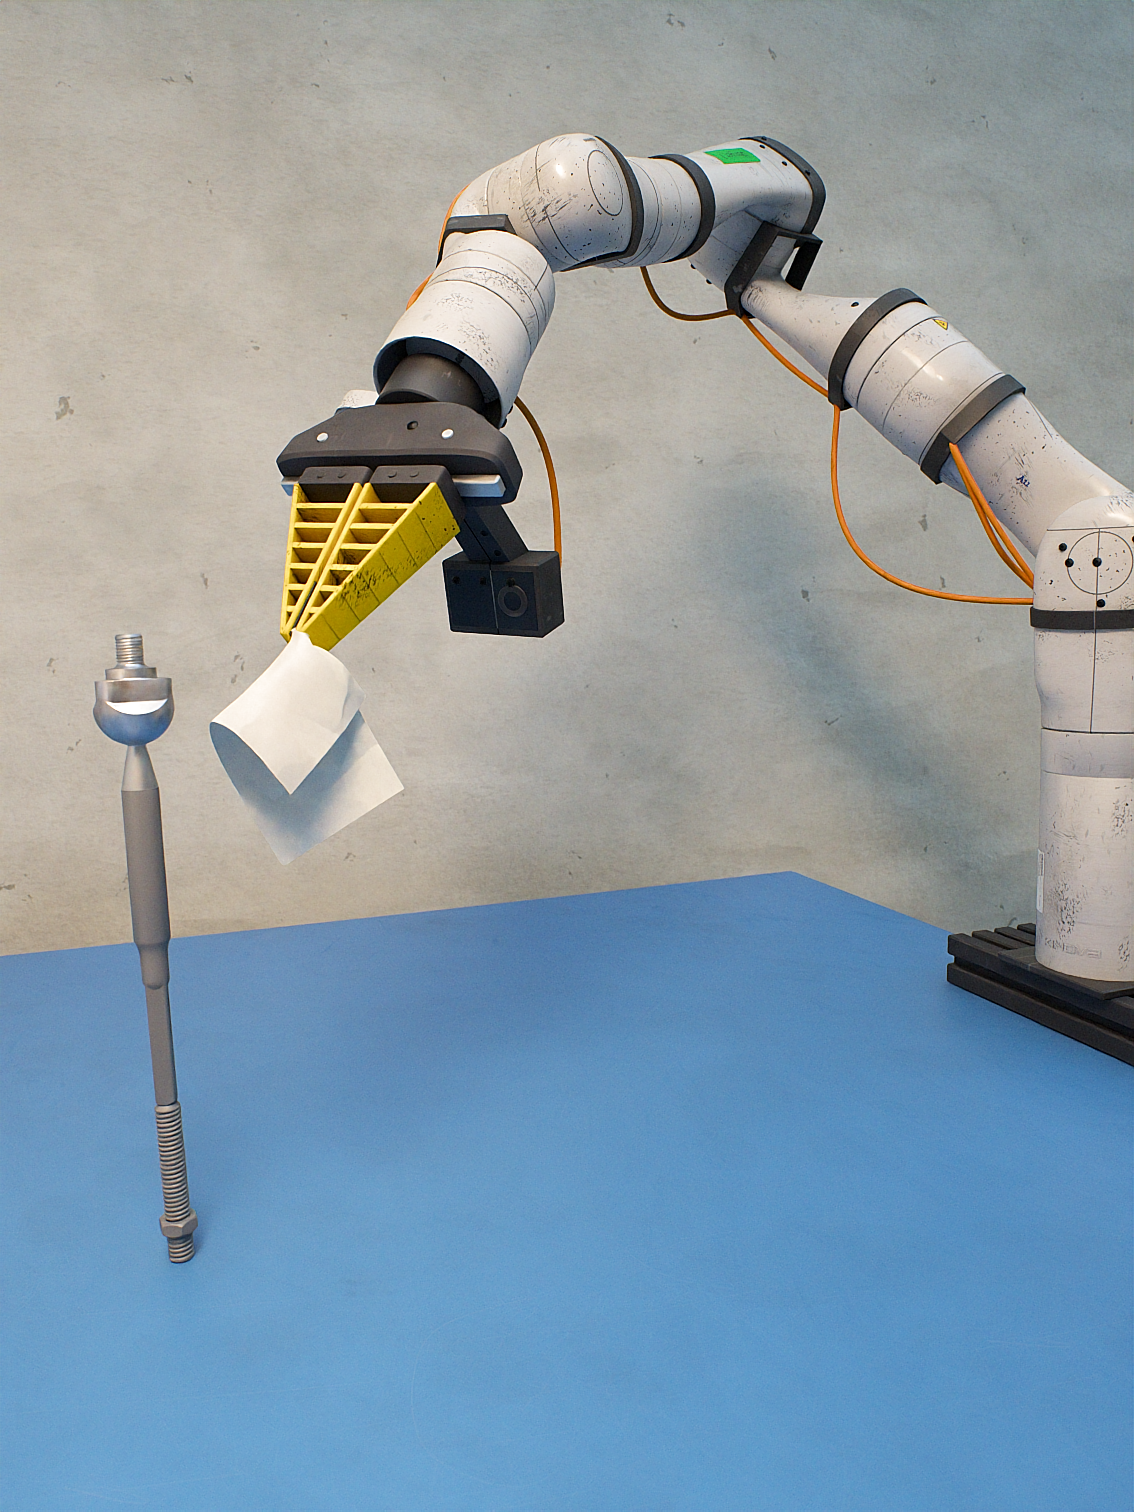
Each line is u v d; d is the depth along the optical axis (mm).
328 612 481
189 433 1140
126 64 1080
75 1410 401
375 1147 616
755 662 1384
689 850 1381
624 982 898
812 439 1377
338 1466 372
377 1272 491
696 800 1377
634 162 686
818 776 1431
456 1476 366
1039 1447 368
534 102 1219
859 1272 479
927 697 1474
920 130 1382
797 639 1400
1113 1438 370
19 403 1084
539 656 1291
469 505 531
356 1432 388
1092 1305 446
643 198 672
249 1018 836
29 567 1104
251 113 1124
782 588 1385
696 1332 441
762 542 1369
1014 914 1563
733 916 1095
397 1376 419
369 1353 434
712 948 987
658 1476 363
